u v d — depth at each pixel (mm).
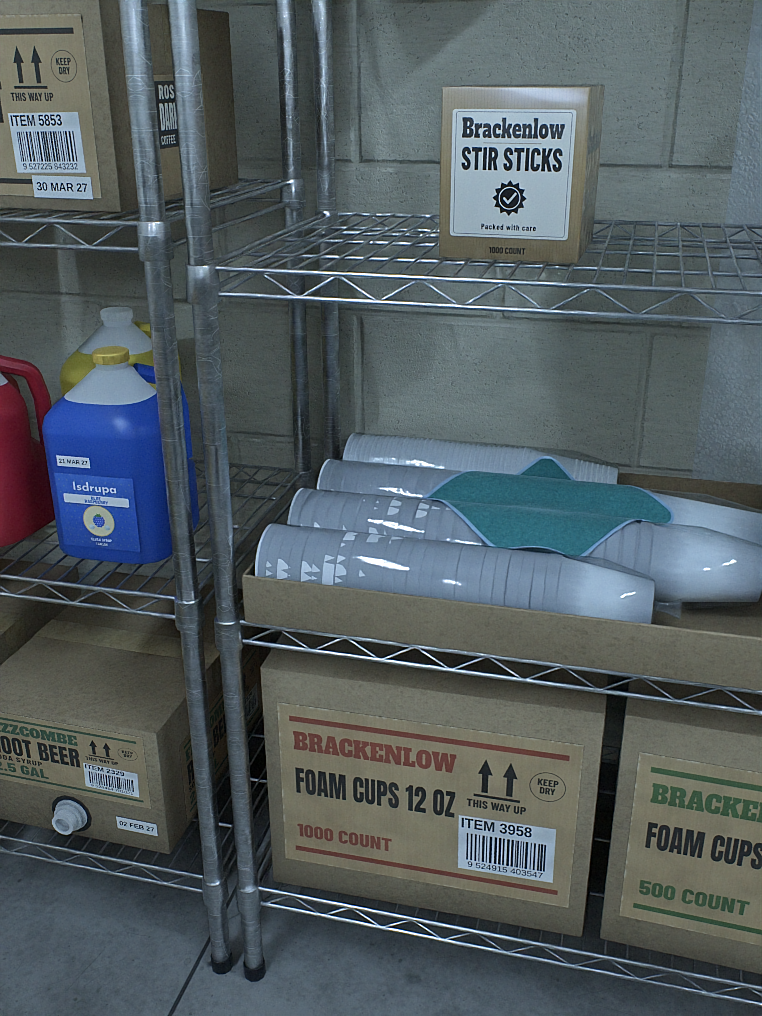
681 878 1151
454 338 1418
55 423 1164
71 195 1045
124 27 900
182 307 1506
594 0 1209
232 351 1514
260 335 1492
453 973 1369
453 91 951
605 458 1431
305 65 1323
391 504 1194
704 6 1182
